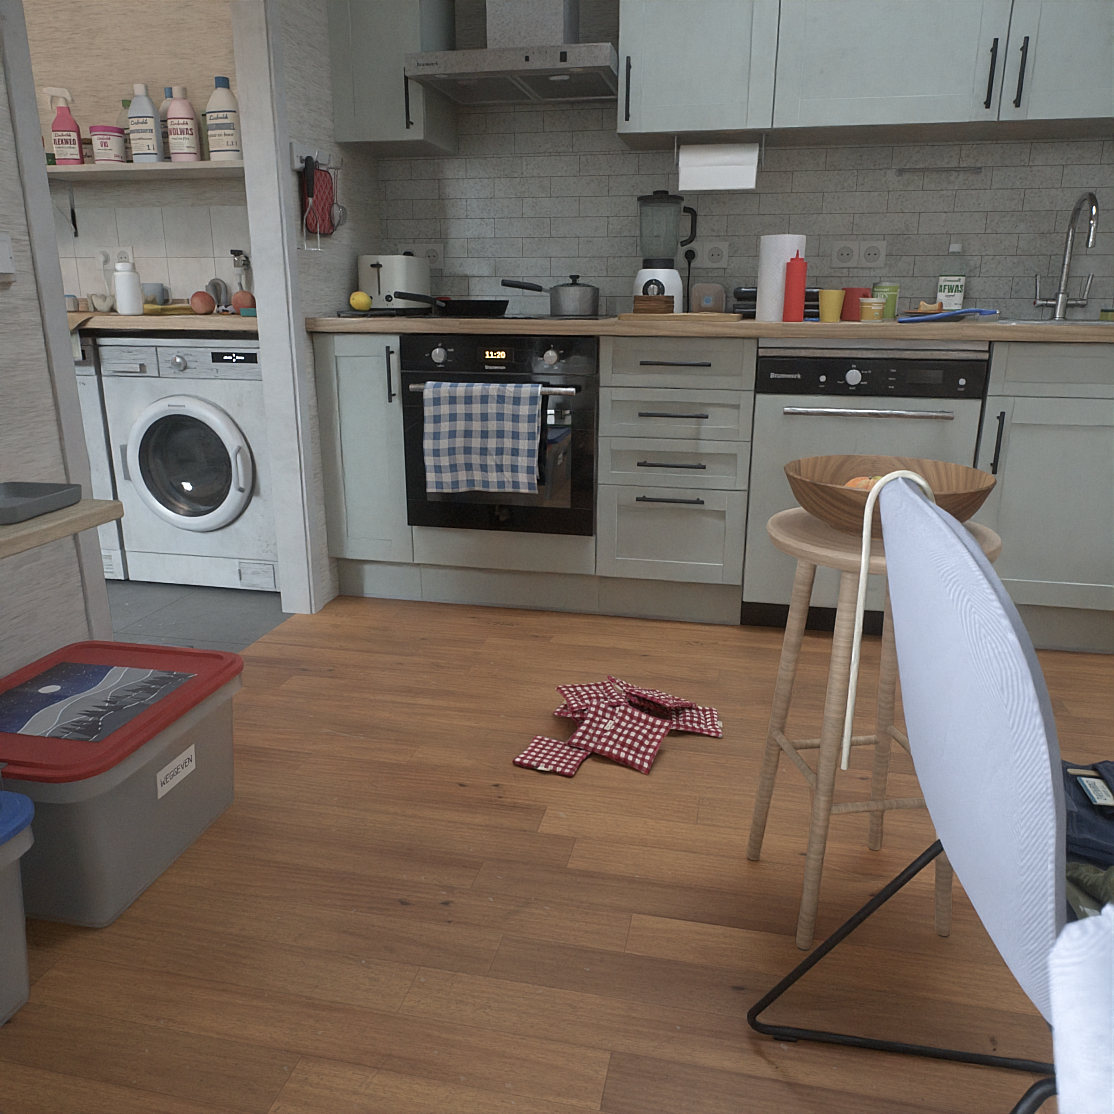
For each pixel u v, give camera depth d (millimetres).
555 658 2540
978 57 2414
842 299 2458
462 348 2641
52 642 1803
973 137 2696
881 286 2627
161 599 3015
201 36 3170
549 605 2920
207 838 1693
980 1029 1260
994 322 2519
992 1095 1155
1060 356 2352
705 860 1634
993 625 617
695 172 2673
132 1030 1251
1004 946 677
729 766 1961
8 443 1666
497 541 2828
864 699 2290
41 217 1694
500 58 2534
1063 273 2724
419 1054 1214
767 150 2885
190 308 3030
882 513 818
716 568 2702
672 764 1968
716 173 2662
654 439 2636
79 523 1049
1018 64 2399
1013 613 617
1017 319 2802
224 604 2969
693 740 2075
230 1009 1289
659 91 2607
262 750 2020
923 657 732
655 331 2512
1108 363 2340
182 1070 1187
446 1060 1205
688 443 2618
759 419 2542
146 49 3223
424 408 2639
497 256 3156
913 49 2447
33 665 1691
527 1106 1137
